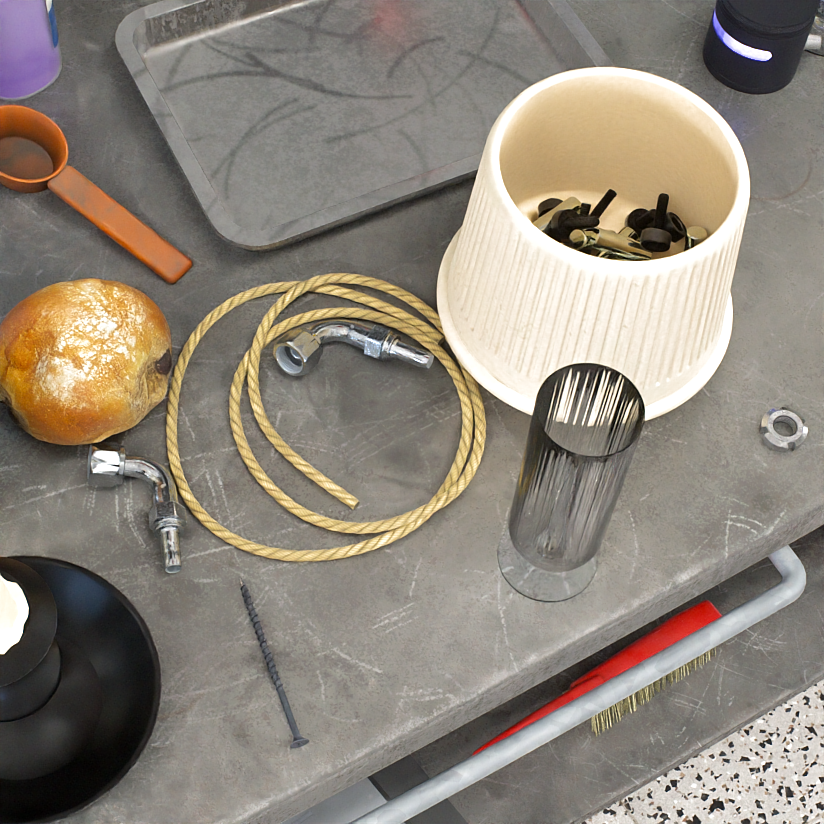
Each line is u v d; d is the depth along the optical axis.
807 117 1.069
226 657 0.864
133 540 0.895
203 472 0.918
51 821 0.790
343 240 1.000
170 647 0.865
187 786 0.828
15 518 0.898
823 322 0.989
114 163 1.021
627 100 0.900
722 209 0.898
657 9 1.110
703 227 0.939
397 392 0.949
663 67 1.084
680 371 0.911
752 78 1.063
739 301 0.993
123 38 1.034
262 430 0.933
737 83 1.071
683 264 0.823
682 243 0.972
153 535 0.897
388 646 0.872
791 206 1.032
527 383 0.910
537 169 0.951
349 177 1.021
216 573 0.888
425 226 1.009
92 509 0.903
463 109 1.053
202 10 1.059
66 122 1.036
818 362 0.974
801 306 0.994
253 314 0.971
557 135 0.926
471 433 0.932
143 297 0.911
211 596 0.881
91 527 0.897
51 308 0.882
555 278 0.836
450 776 0.908
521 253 0.838
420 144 1.037
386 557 0.898
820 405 0.960
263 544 0.898
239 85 1.054
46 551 0.889
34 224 0.996
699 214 0.938
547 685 1.581
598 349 0.869
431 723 0.855
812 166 1.049
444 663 0.869
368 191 1.016
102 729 0.837
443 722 0.865
